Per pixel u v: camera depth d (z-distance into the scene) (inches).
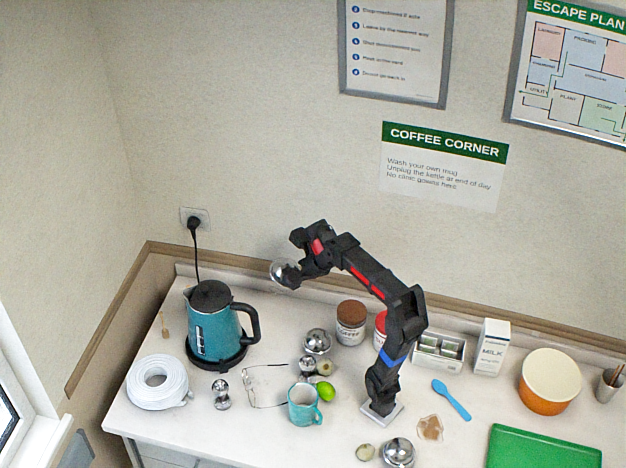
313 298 80.54
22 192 58.08
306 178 67.20
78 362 75.60
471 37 47.32
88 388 79.56
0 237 56.92
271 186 69.93
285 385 75.13
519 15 43.53
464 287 70.06
